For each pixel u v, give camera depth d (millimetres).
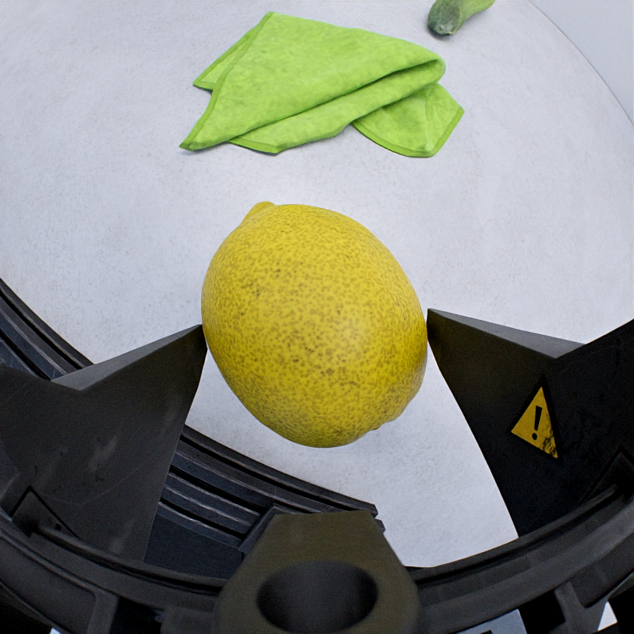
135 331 207
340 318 72
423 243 228
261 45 180
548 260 250
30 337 159
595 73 238
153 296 206
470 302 241
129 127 183
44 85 152
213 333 84
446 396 249
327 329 71
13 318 156
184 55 179
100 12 145
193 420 221
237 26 181
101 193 188
